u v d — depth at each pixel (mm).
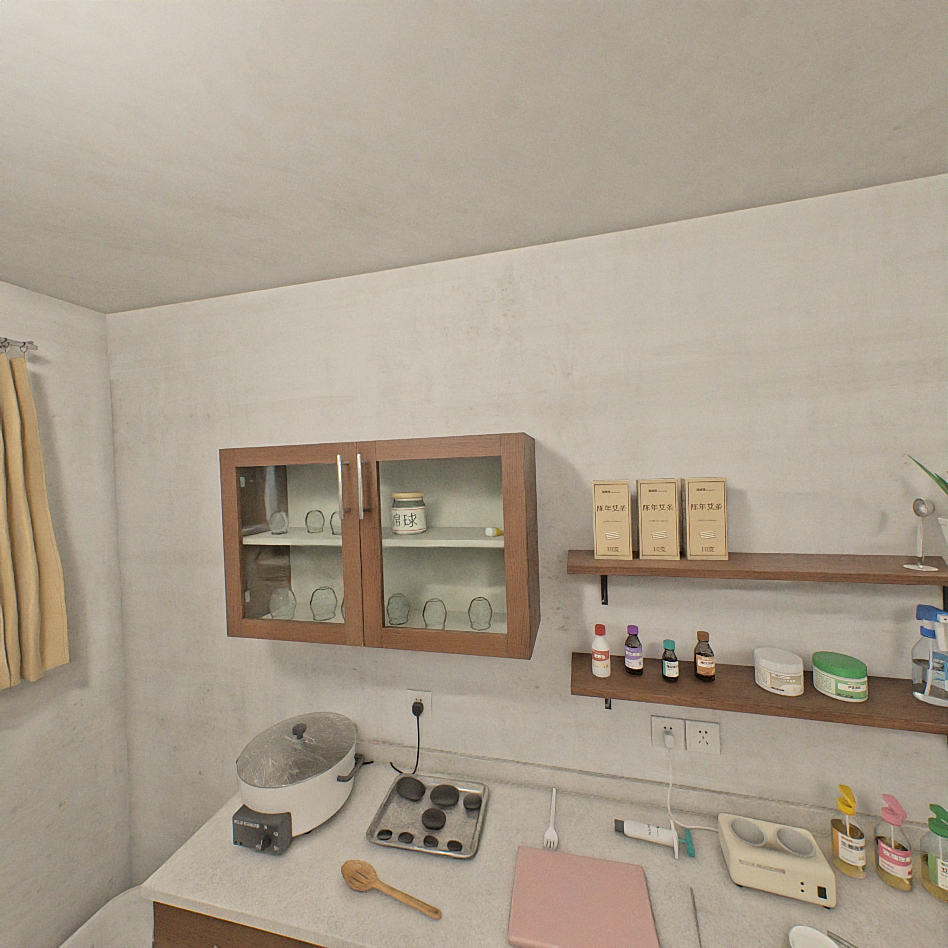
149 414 1615
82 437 1563
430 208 1047
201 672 1586
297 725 1242
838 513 1071
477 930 886
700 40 660
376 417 1381
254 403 1497
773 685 991
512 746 1296
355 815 1187
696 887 960
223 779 1572
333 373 1416
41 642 1327
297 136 815
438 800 1199
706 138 857
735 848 962
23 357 1306
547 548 1254
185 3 587
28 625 1258
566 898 926
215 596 1561
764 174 973
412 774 1306
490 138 834
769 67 711
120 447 1655
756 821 1030
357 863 1026
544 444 1248
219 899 973
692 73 715
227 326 1517
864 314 1047
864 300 1046
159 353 1596
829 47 683
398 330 1354
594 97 752
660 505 1069
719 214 1119
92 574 1581
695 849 1052
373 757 1397
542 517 1255
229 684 1556
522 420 1262
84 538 1559
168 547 1610
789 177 987
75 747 1520
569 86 728
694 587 1157
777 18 634
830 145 893
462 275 1296
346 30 626
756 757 1131
